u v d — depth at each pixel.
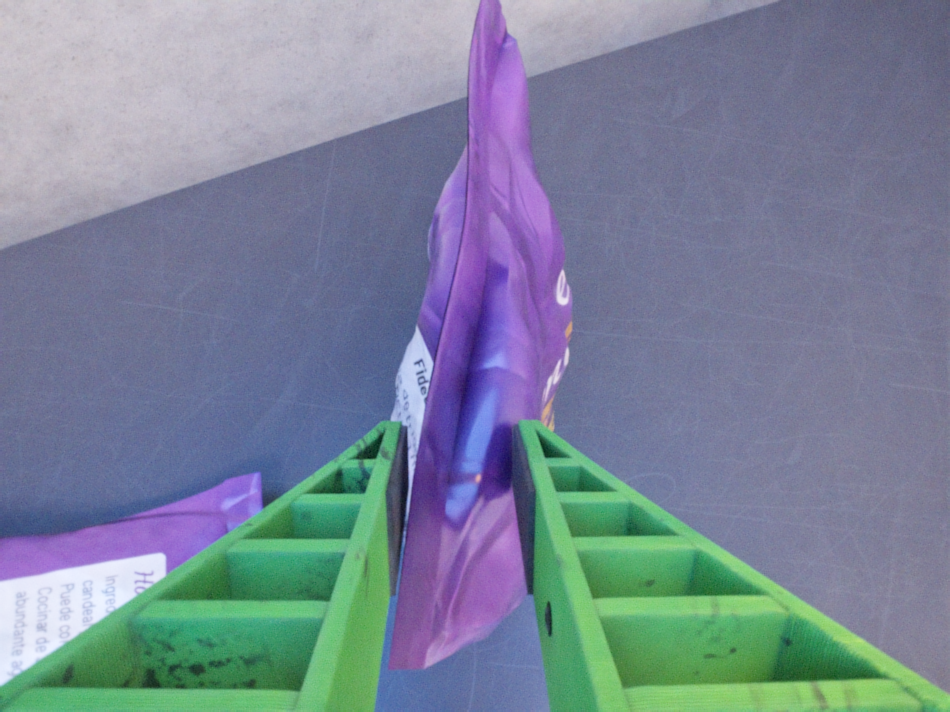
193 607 0.072
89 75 0.599
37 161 0.656
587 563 0.085
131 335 0.377
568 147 0.429
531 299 0.165
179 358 0.372
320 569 0.084
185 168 0.740
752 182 0.420
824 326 0.382
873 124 0.439
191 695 0.058
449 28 0.715
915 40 0.469
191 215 0.408
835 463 0.352
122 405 0.362
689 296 0.389
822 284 0.392
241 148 0.747
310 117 0.748
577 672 0.066
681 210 0.411
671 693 0.059
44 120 0.620
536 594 0.103
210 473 0.348
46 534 0.306
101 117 0.642
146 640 0.071
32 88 0.588
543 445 0.126
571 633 0.070
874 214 0.412
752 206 0.413
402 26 0.689
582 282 0.392
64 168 0.676
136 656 0.071
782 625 0.071
